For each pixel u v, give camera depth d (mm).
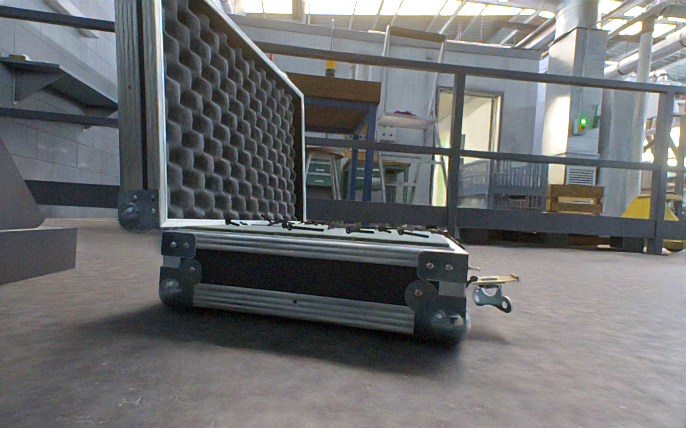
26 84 2163
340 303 325
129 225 380
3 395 199
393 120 2479
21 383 212
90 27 1740
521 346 322
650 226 2144
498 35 11552
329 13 9642
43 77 2173
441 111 7460
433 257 303
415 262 308
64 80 2301
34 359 245
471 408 208
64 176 2620
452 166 1975
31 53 2274
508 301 358
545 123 4690
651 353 331
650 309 529
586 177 4327
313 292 333
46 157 2435
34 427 172
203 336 300
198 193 478
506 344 325
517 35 11599
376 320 317
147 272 587
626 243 2273
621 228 2121
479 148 5439
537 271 914
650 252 2170
